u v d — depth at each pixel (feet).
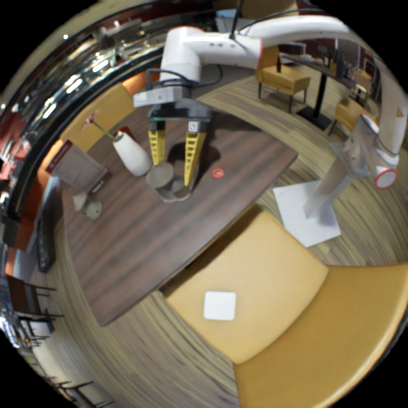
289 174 3.683
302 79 3.277
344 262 2.521
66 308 3.431
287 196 3.444
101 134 2.774
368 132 0.787
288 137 4.145
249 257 1.767
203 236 1.026
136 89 7.228
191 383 2.078
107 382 1.979
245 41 0.464
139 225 1.158
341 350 0.422
